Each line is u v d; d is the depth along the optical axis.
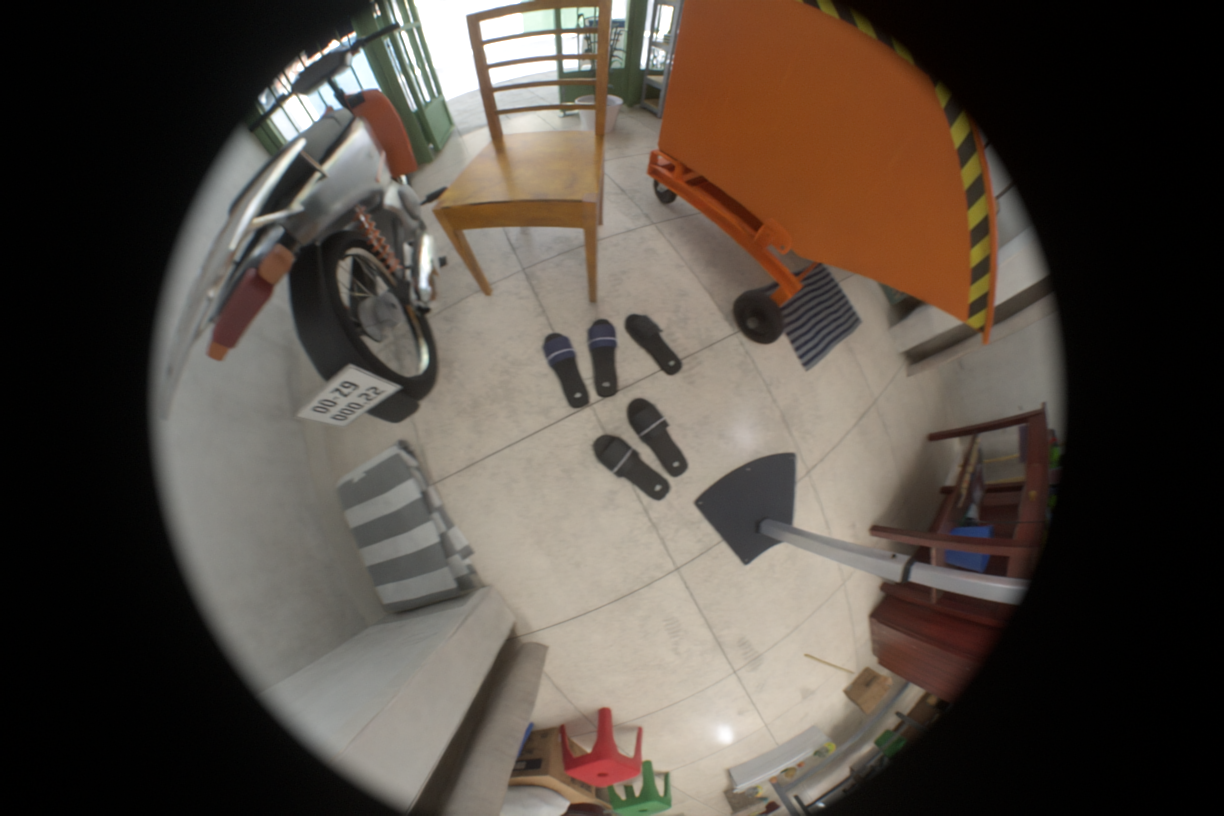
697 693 0.620
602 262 0.966
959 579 0.115
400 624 0.520
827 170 0.346
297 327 0.281
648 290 0.945
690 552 0.757
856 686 0.511
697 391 0.869
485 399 0.838
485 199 0.499
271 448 0.470
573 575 0.731
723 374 0.886
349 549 0.654
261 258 0.129
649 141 1.215
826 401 0.884
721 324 0.928
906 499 0.797
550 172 0.525
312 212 0.193
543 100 1.394
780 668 0.634
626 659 0.662
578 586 0.723
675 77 0.399
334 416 0.359
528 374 0.861
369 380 0.355
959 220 0.145
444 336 0.881
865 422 0.873
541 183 0.513
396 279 0.571
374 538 0.682
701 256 0.996
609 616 0.702
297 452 0.594
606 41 0.284
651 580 0.734
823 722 0.489
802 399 0.880
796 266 1.028
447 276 0.939
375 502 0.710
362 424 0.796
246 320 0.156
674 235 1.016
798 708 0.553
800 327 0.946
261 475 0.391
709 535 0.770
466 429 0.814
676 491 0.799
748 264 1.004
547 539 0.753
